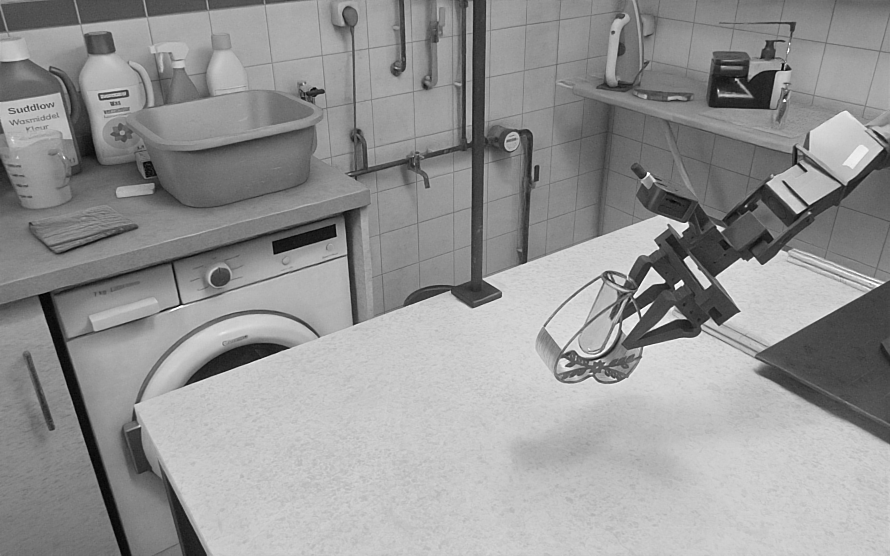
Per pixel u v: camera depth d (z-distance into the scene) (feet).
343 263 5.423
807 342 3.258
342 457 2.783
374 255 7.906
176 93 5.716
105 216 4.627
